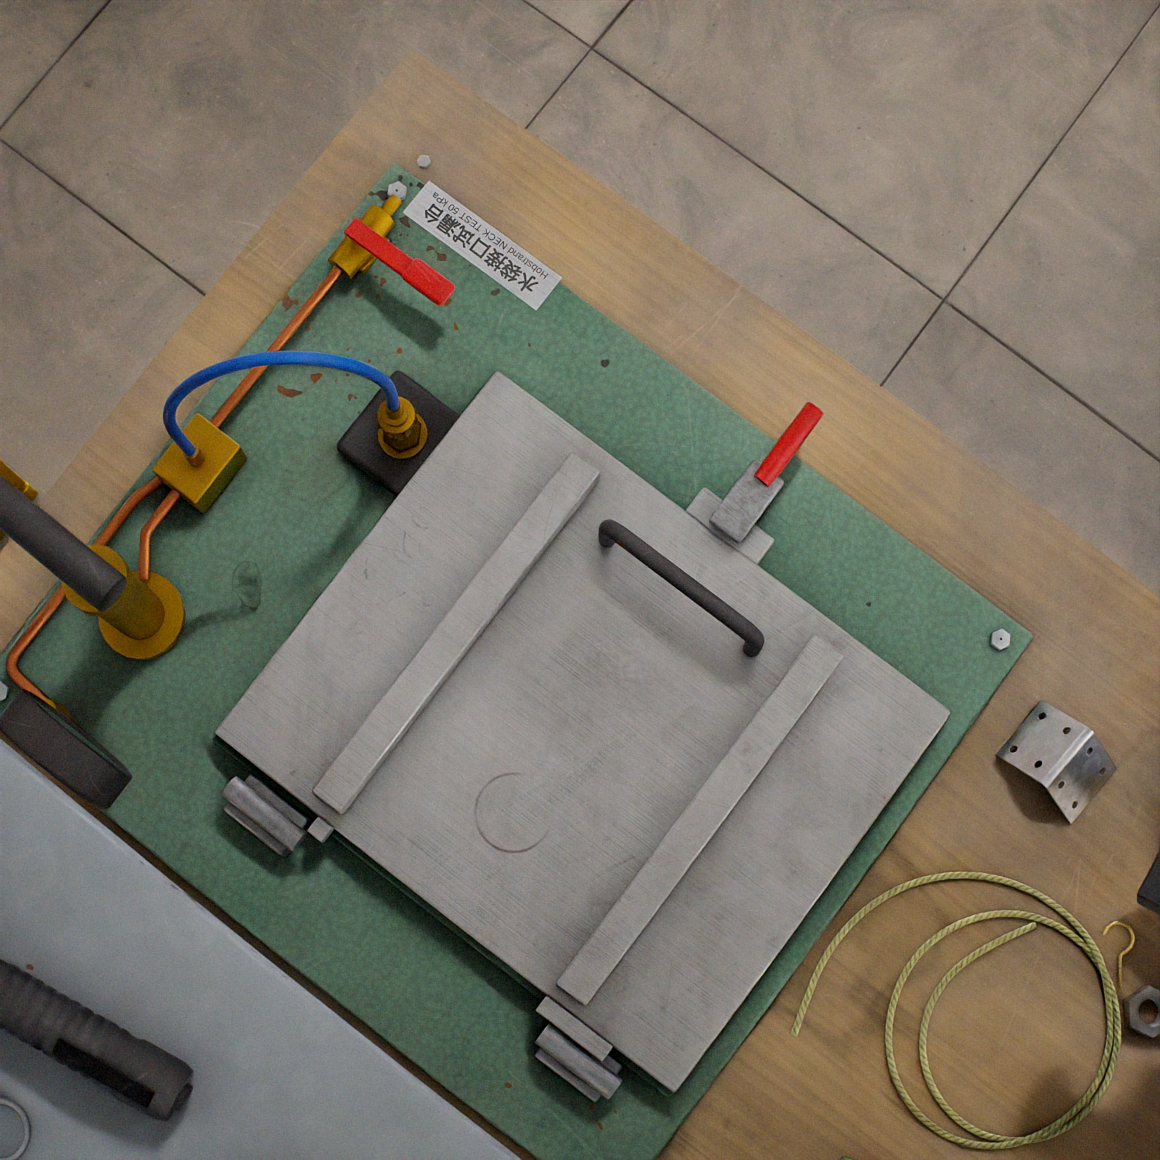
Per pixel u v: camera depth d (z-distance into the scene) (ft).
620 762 4.375
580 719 4.392
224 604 4.540
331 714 4.395
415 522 4.473
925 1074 4.368
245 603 4.540
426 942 4.401
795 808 4.356
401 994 4.380
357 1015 4.372
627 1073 4.348
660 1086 4.286
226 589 4.546
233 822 4.449
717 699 4.400
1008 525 4.612
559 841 4.344
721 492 4.586
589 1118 4.330
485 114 4.798
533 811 4.356
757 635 4.279
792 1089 4.379
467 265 4.686
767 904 4.318
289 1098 2.753
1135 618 4.571
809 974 4.425
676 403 4.624
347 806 4.329
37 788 2.833
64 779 3.844
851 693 4.402
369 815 4.354
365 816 4.354
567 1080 4.271
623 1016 4.275
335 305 4.669
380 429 4.553
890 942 4.438
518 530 4.403
